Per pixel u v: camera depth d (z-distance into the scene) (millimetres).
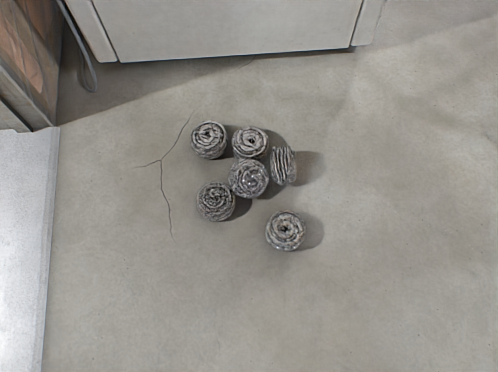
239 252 922
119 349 864
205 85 1054
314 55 1076
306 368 846
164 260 919
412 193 957
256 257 918
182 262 917
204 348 861
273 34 977
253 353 857
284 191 964
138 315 884
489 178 965
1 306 890
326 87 1046
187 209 954
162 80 1061
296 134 1008
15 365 853
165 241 932
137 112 1034
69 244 934
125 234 939
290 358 853
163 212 953
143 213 953
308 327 871
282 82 1053
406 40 1085
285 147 931
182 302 891
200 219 947
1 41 840
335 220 940
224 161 989
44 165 988
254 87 1050
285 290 895
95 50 989
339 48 1081
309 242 926
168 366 852
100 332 875
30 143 1007
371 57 1071
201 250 925
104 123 1026
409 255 913
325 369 845
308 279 901
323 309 881
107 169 988
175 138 1010
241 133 959
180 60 1078
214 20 925
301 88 1047
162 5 878
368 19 953
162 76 1064
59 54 1083
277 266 911
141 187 973
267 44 1007
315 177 973
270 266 911
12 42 867
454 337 860
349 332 866
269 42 1001
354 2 904
